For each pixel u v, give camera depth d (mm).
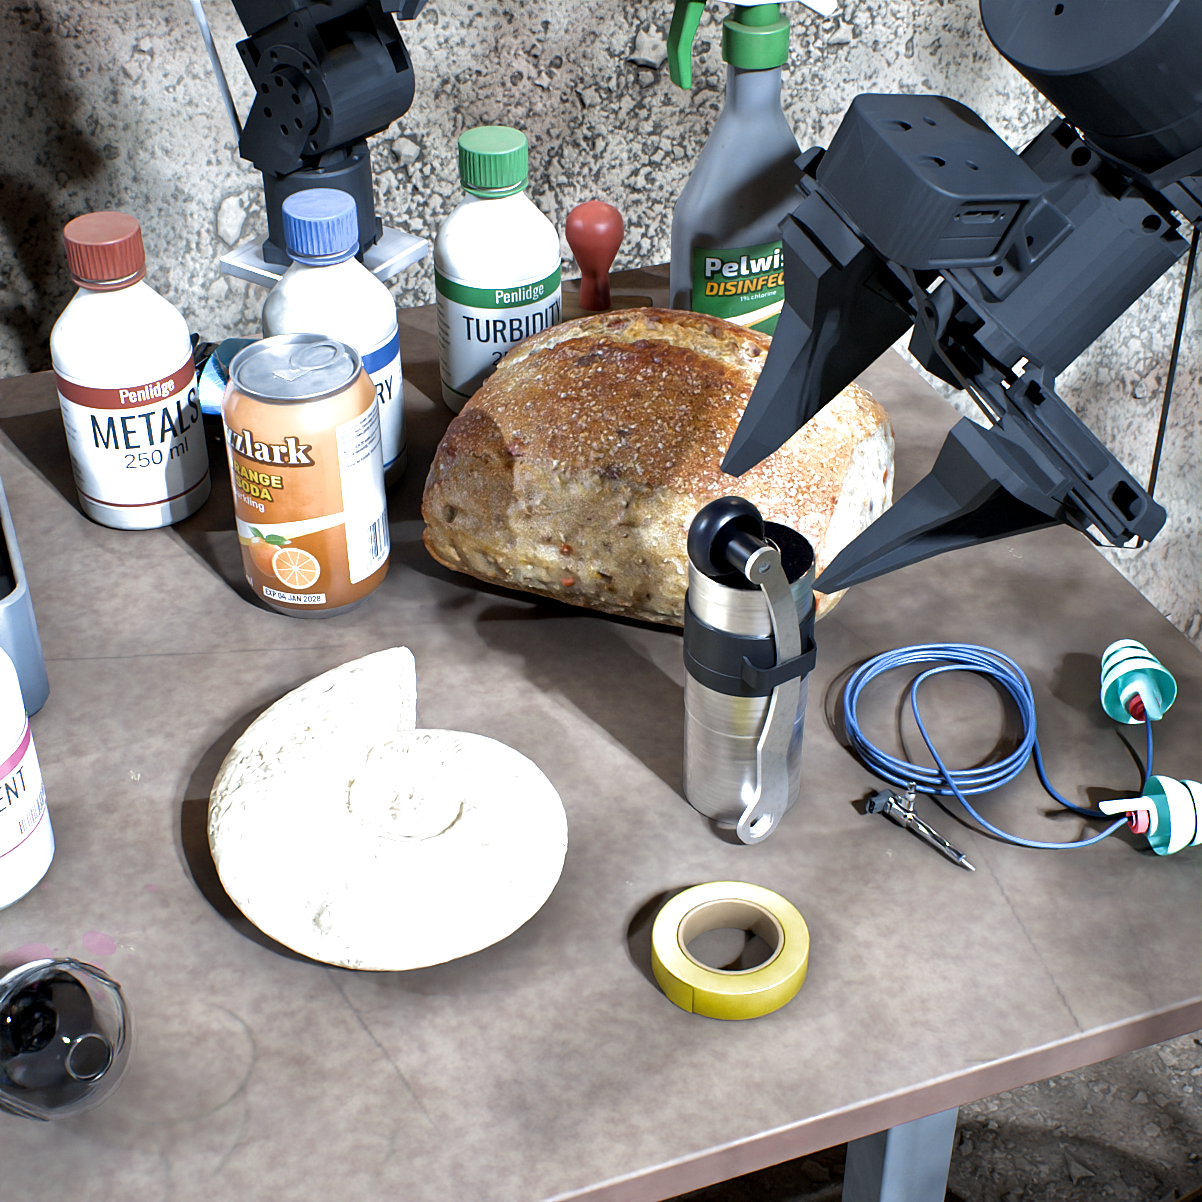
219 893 752
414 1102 672
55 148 1561
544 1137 660
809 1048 691
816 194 639
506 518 861
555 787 800
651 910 744
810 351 649
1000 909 745
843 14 1698
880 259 636
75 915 743
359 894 704
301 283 911
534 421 864
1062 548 934
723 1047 691
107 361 889
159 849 771
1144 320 1867
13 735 716
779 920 721
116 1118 667
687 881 757
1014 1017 702
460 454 877
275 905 708
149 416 909
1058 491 592
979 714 836
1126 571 1871
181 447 929
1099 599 901
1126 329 1862
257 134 1089
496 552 870
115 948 729
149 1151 656
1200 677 856
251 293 1609
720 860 766
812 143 1717
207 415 989
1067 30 529
